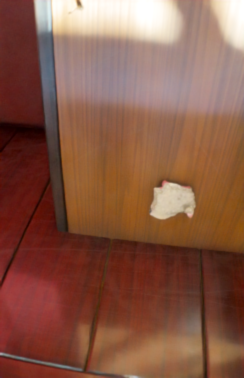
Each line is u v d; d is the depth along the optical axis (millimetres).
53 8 286
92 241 480
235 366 339
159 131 362
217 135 355
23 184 577
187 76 316
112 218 460
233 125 345
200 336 368
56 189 436
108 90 337
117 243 480
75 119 364
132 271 441
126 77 325
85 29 297
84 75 328
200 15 276
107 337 363
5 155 648
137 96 337
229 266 456
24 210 523
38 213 520
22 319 372
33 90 656
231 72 307
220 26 280
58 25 296
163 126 357
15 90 660
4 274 425
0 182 578
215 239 464
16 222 501
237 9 267
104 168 404
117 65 318
